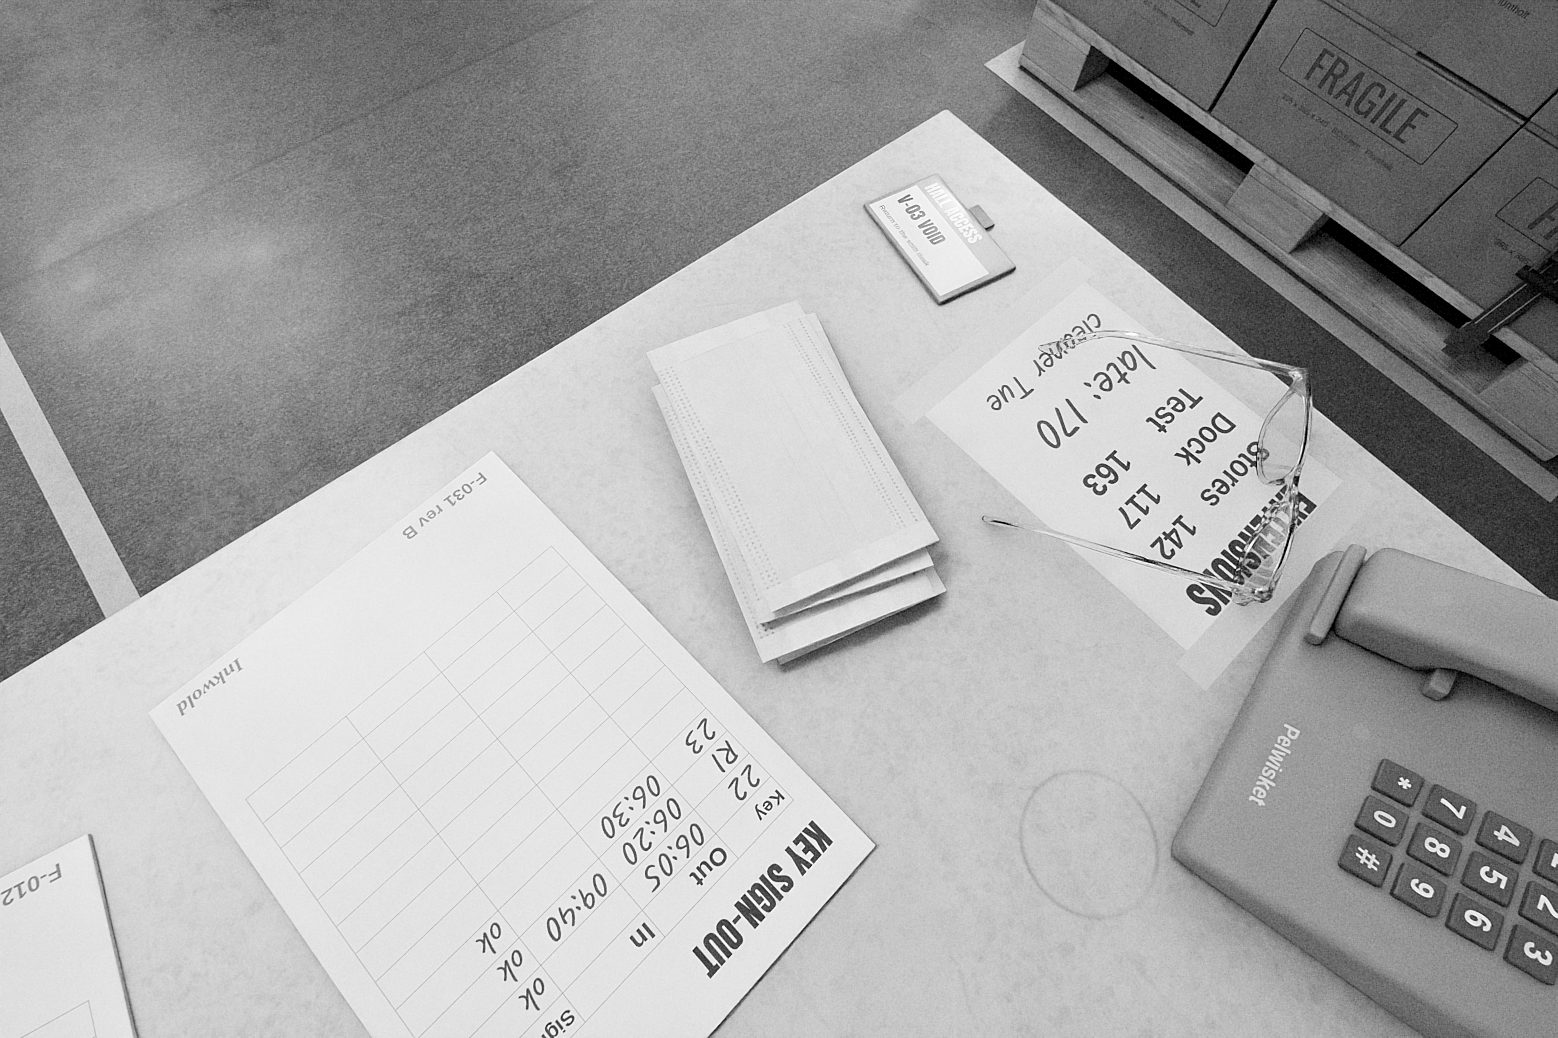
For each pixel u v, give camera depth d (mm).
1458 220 1202
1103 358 490
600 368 481
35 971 349
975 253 516
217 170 1503
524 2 1708
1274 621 426
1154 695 409
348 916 359
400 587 421
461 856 370
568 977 352
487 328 1372
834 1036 347
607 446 460
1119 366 488
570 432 463
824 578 405
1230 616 425
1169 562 437
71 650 408
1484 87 1088
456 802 379
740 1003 351
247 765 384
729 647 415
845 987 354
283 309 1380
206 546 1205
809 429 441
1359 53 1177
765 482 426
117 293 1387
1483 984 316
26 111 1554
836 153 1549
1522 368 1248
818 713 402
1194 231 1487
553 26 1679
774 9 1713
